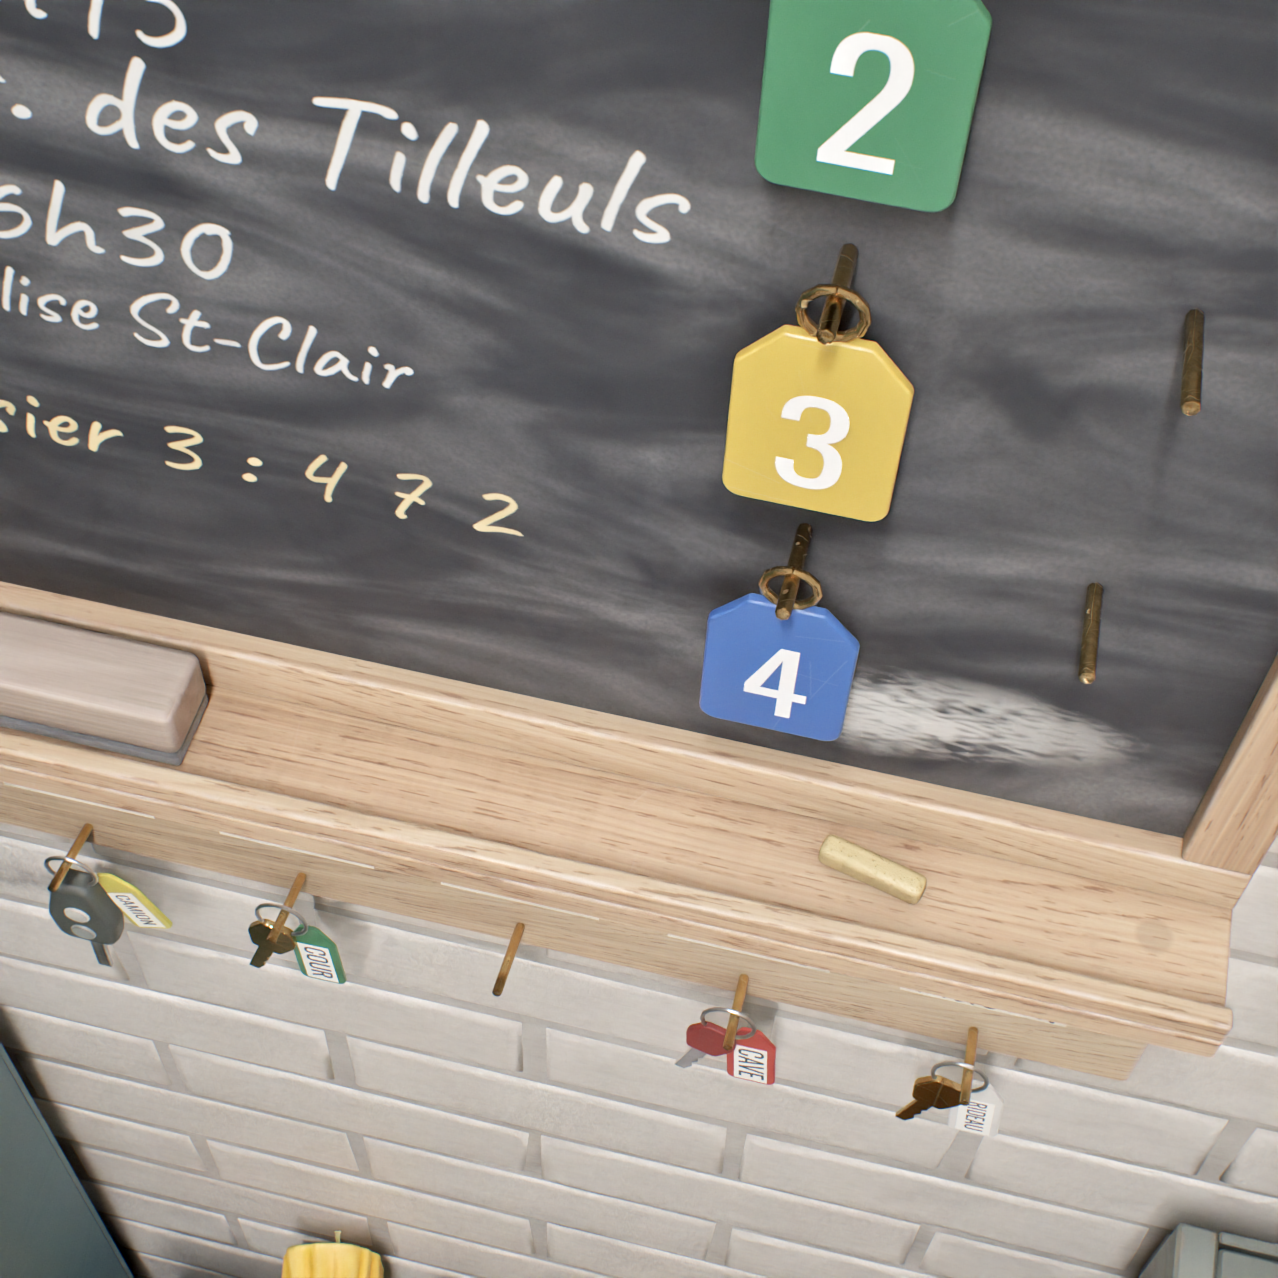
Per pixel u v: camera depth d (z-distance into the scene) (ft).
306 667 2.417
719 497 2.018
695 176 1.684
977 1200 3.462
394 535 2.202
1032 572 1.998
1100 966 2.315
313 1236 4.579
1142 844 2.313
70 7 1.695
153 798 2.393
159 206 1.866
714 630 2.057
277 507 2.211
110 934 3.004
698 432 1.945
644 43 1.585
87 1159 4.493
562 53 1.612
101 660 2.380
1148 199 1.593
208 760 2.434
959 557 2.006
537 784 2.431
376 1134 3.903
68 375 2.107
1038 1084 3.035
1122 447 1.825
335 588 2.314
